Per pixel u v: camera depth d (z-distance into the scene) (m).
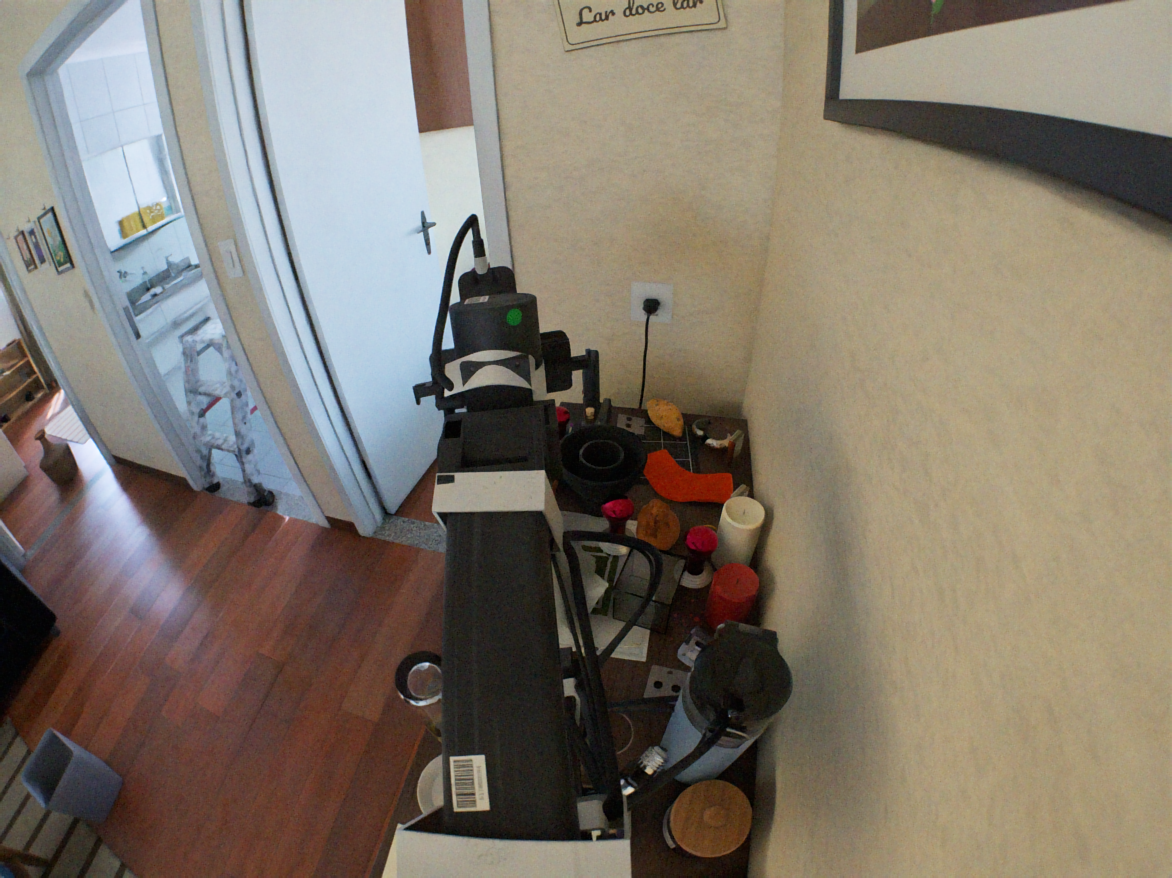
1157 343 0.072
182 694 1.160
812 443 0.475
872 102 0.244
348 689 1.268
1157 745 0.050
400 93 1.345
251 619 1.439
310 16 0.868
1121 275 0.084
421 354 1.871
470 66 0.689
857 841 0.192
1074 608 0.100
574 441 0.766
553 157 0.792
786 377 0.626
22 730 0.838
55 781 0.686
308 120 1.030
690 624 0.607
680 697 0.352
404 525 1.810
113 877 0.597
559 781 0.153
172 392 2.307
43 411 2.912
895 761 0.190
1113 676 0.074
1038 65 0.090
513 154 0.800
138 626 1.341
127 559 1.606
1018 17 0.090
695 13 0.566
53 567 1.502
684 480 0.816
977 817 0.110
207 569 1.604
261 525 1.808
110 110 1.554
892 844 0.158
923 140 0.215
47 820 0.637
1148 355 0.076
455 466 0.252
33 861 0.497
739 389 1.024
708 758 0.346
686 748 0.358
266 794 0.959
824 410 0.442
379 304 1.560
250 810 0.908
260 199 0.996
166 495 1.957
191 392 1.743
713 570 0.673
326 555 1.689
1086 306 0.104
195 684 1.200
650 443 0.901
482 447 0.265
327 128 1.107
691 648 0.568
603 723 0.241
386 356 1.656
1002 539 0.152
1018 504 0.144
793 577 0.480
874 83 0.251
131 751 0.943
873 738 0.223
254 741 1.085
